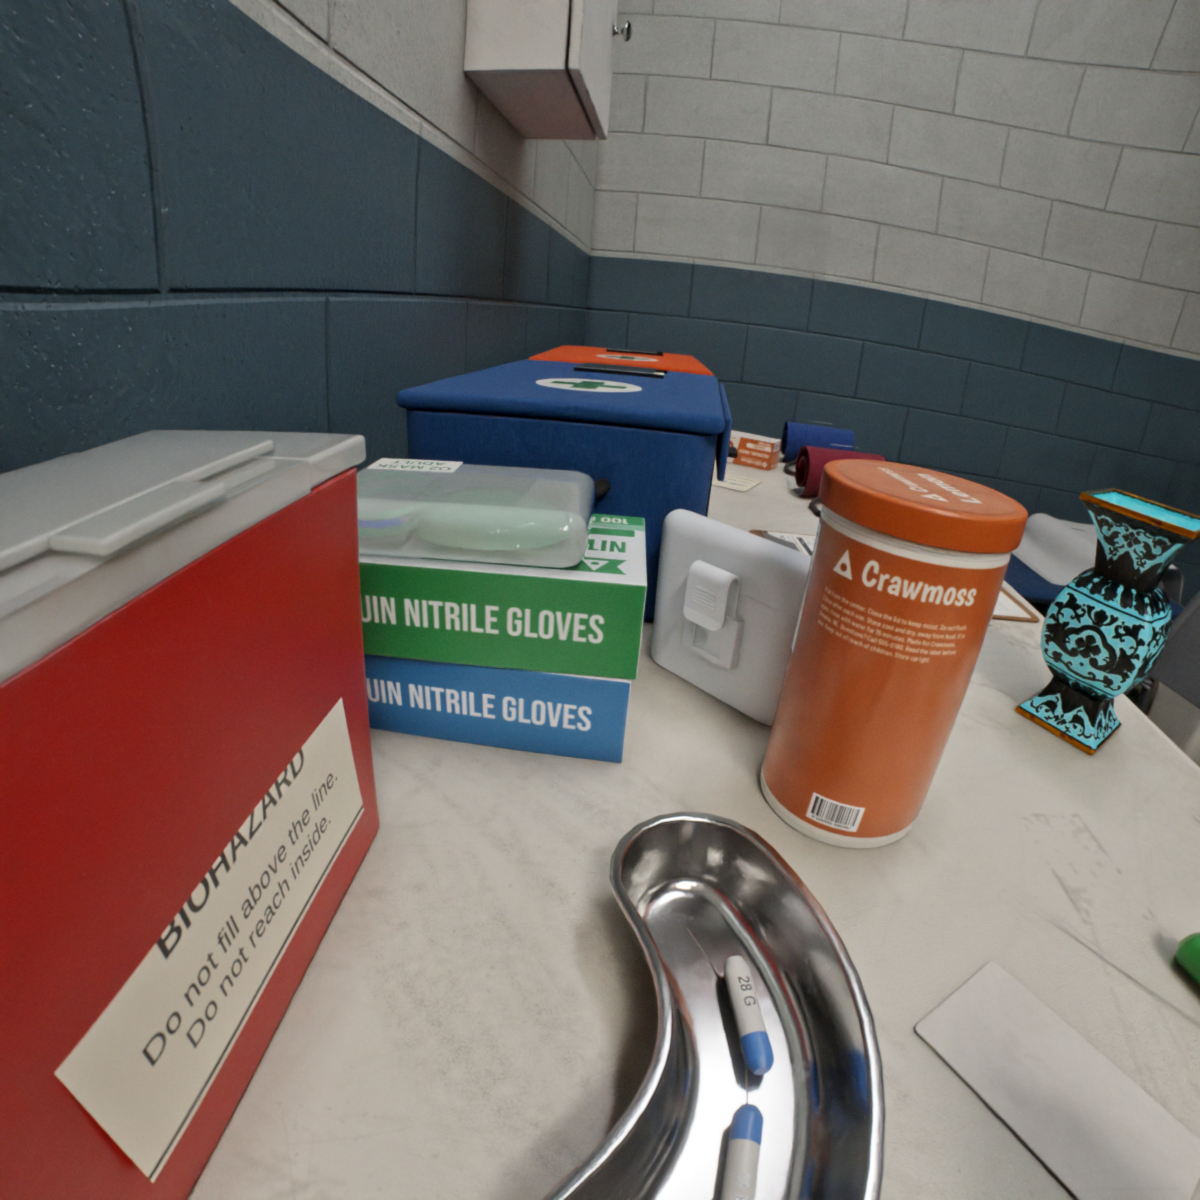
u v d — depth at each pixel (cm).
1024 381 201.2
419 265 67.4
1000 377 202.0
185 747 16.1
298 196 41.6
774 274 197.9
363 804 30.4
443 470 42.0
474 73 67.8
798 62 167.2
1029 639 61.9
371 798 31.5
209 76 29.9
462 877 31.2
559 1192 15.1
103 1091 12.6
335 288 50.4
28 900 10.6
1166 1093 21.0
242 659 18.8
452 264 77.8
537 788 38.0
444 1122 19.8
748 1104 20.1
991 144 170.0
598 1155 16.2
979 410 207.9
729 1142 19.0
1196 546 216.4
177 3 27.1
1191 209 169.2
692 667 49.5
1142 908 29.6
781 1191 18.1
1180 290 179.5
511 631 37.4
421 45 54.9
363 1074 21.1
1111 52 155.1
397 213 59.1
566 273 162.2
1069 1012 24.2
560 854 33.3
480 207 84.5
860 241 189.7
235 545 17.7
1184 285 178.7
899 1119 20.4
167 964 15.1
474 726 40.7
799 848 34.6
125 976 13.5
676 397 59.1
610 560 38.7
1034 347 195.7
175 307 32.0
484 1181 18.1
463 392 53.0
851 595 30.1
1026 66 159.1
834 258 193.2
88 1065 12.2
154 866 14.7
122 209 26.5
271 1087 19.9
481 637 37.6
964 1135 19.7
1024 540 205.7
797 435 127.0
